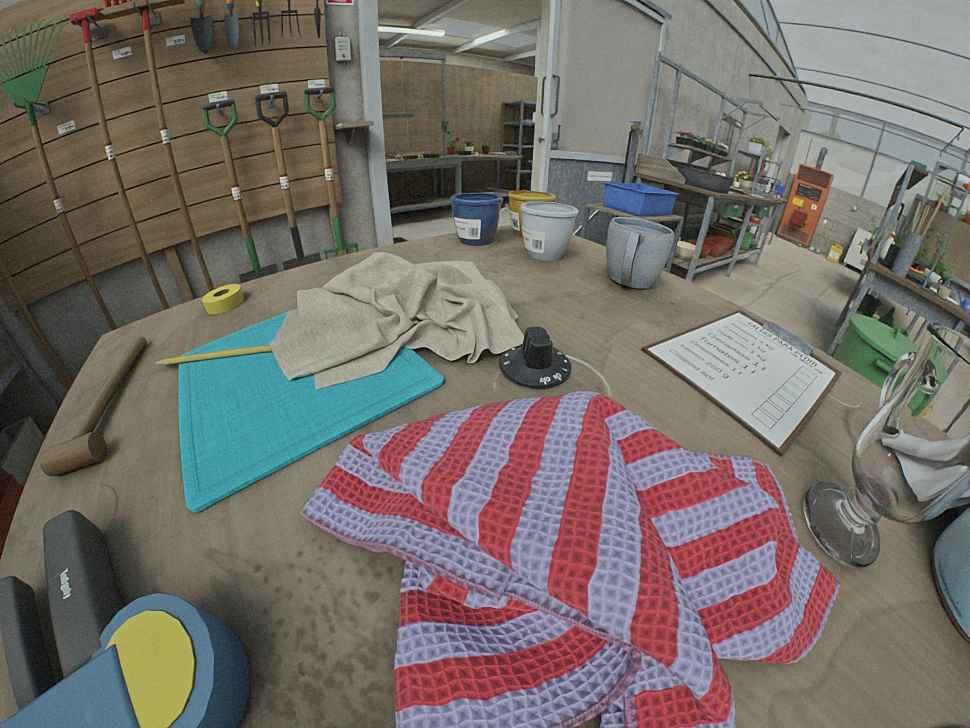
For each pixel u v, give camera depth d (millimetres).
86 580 92
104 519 145
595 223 2636
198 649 87
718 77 2503
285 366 269
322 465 203
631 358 306
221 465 189
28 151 532
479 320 301
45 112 497
